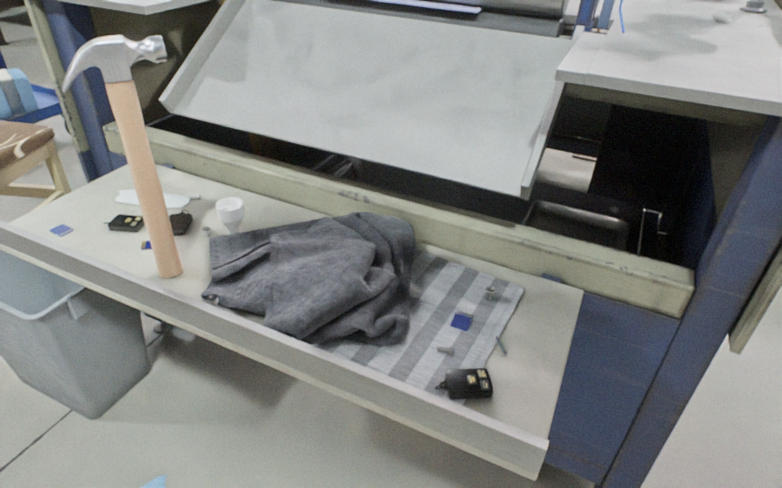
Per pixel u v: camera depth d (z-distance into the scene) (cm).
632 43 73.0
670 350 77.4
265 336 60.5
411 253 78.2
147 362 134.0
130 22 118.5
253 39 99.5
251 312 68.7
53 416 124.7
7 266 124.6
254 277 71.4
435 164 78.4
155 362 139.4
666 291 73.3
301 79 92.1
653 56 67.6
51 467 114.1
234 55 98.7
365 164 195.0
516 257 81.6
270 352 61.8
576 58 66.2
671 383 80.2
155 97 130.4
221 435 121.7
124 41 56.8
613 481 96.9
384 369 61.5
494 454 52.8
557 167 242.5
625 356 81.8
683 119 156.0
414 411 55.1
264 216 89.1
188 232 84.5
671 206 169.1
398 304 69.8
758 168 60.0
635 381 83.4
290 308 65.0
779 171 59.2
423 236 87.7
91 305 108.8
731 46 73.1
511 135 77.7
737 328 70.5
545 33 85.5
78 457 116.2
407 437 122.5
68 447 118.1
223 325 63.4
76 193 93.9
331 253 71.1
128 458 116.3
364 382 56.5
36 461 115.1
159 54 58.8
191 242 82.2
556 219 165.5
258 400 130.1
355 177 159.9
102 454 116.9
